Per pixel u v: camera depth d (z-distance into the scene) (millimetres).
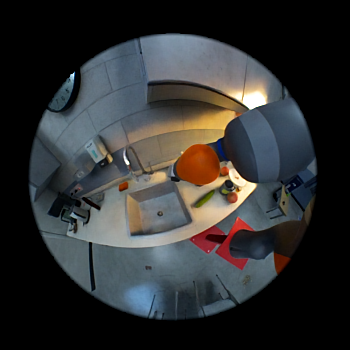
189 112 379
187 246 804
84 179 390
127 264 497
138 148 479
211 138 599
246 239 167
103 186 550
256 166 52
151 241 299
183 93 167
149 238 311
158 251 768
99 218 365
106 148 361
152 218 565
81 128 151
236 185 461
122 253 645
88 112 121
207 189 488
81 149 233
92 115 151
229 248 227
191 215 389
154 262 610
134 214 500
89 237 214
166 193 699
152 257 679
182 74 55
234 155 84
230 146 87
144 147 492
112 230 319
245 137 52
